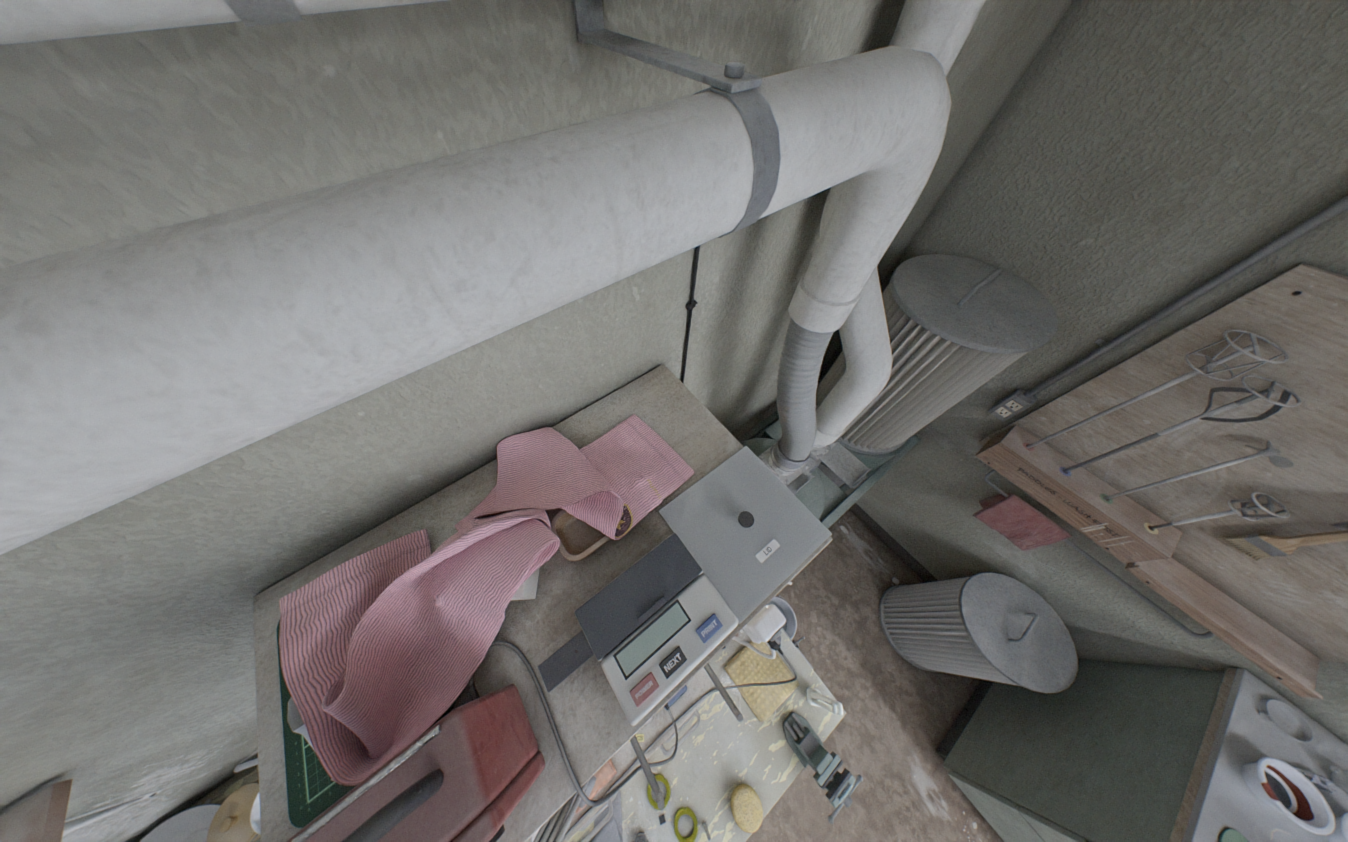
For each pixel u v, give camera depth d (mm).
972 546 1491
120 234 203
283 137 214
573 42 266
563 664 392
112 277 103
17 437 98
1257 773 811
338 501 438
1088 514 980
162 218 208
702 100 186
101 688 417
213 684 539
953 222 1002
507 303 159
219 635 475
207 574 397
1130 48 657
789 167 212
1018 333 778
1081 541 1138
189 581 389
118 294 102
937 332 797
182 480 313
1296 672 814
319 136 223
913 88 244
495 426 519
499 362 440
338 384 140
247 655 540
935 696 1574
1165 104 656
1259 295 665
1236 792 825
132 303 103
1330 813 773
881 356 648
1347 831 758
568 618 440
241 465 336
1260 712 902
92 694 416
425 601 421
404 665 398
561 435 559
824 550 1935
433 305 140
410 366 157
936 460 1428
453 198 135
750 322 806
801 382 592
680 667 372
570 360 518
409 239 129
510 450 547
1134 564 950
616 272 189
